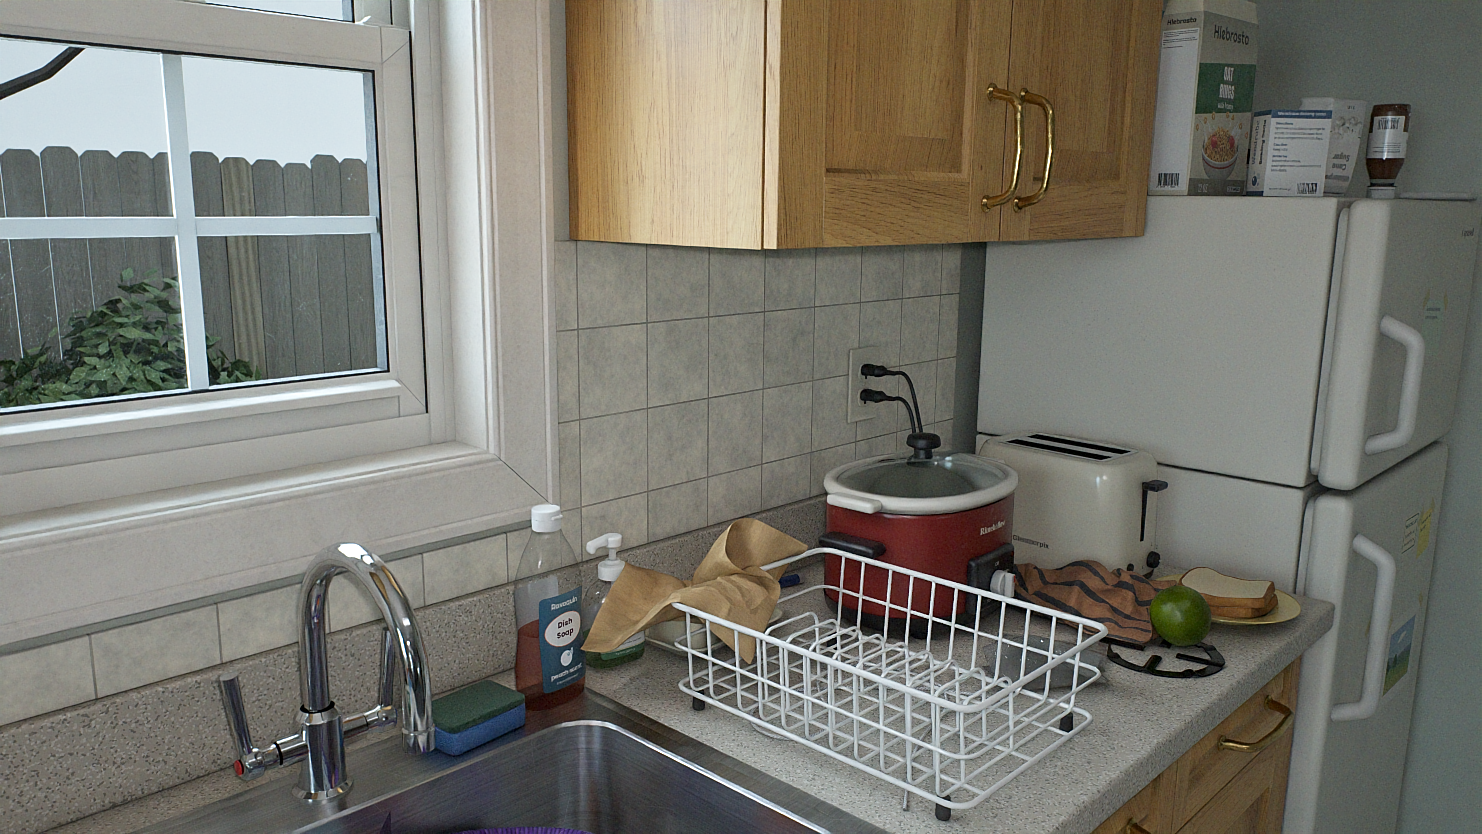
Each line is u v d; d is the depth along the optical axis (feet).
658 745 3.671
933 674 3.712
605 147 4.026
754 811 3.372
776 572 4.392
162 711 3.330
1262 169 5.252
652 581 4.347
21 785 3.081
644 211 3.930
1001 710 3.822
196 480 3.584
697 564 4.926
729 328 4.918
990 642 4.581
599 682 4.159
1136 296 5.561
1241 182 5.849
